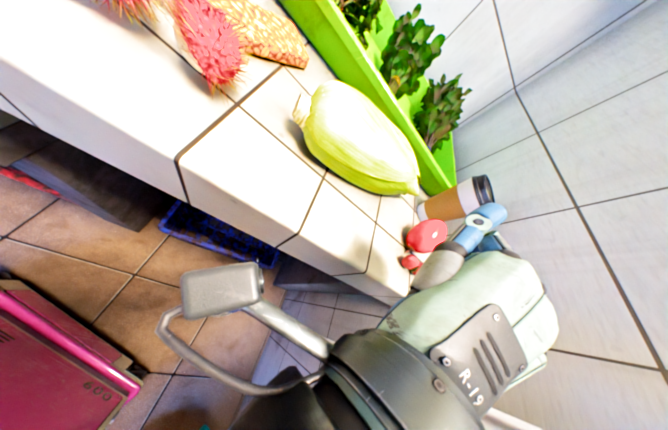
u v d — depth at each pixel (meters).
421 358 0.056
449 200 0.271
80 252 0.547
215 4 0.130
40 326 0.397
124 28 0.104
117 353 0.502
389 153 0.180
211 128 0.124
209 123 0.124
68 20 0.090
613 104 0.249
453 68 0.390
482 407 0.058
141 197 0.541
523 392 0.190
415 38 0.284
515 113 0.367
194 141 0.115
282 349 0.670
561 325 0.192
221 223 0.812
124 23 0.105
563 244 0.221
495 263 0.078
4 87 0.093
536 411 0.178
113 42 0.100
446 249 0.096
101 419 0.346
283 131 0.165
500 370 0.062
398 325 0.072
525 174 0.295
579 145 0.256
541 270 0.225
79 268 0.540
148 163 0.120
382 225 0.239
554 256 0.222
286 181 0.155
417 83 0.353
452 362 0.058
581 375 0.169
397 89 0.309
